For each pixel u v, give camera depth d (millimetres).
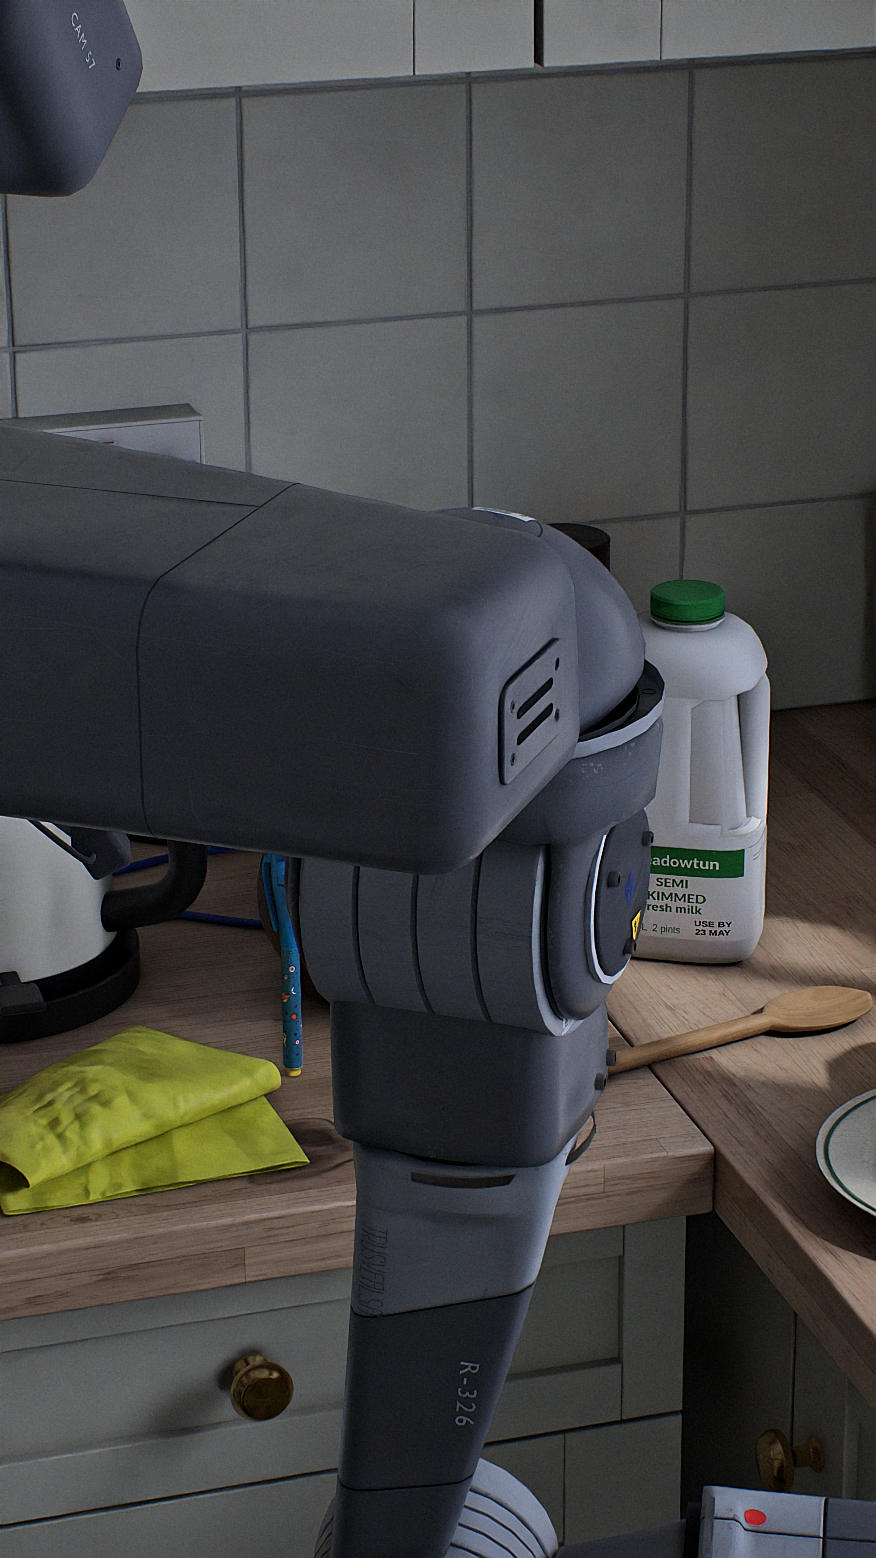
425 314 2357
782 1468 1907
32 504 1095
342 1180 1876
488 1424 1238
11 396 2294
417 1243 1207
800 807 2364
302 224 2309
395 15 1964
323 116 2288
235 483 1115
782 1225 1828
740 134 2376
